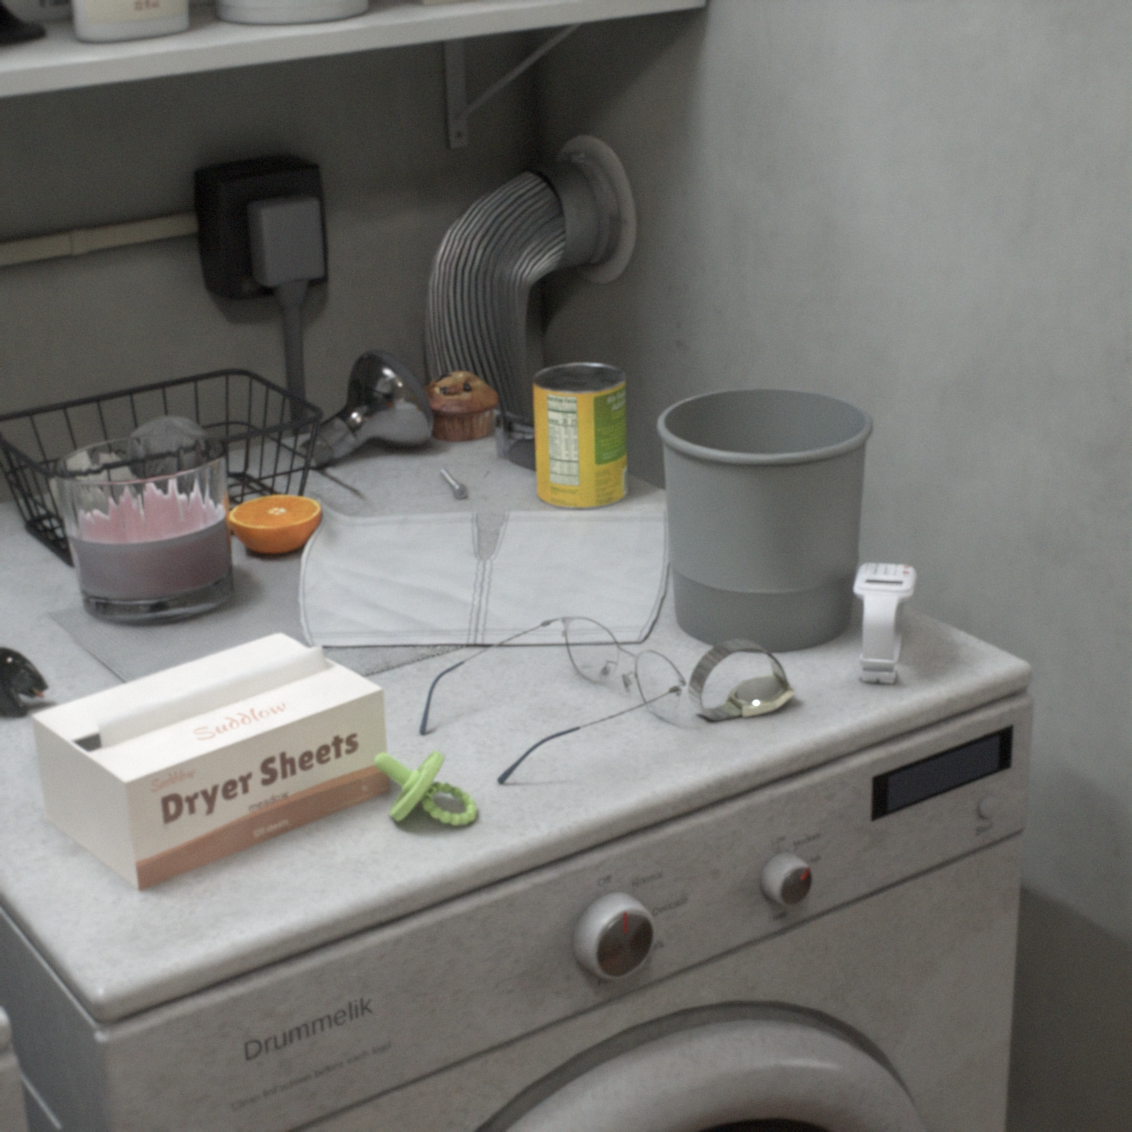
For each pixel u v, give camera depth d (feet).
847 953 4.779
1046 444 5.570
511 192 6.826
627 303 7.049
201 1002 3.821
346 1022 4.016
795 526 4.770
